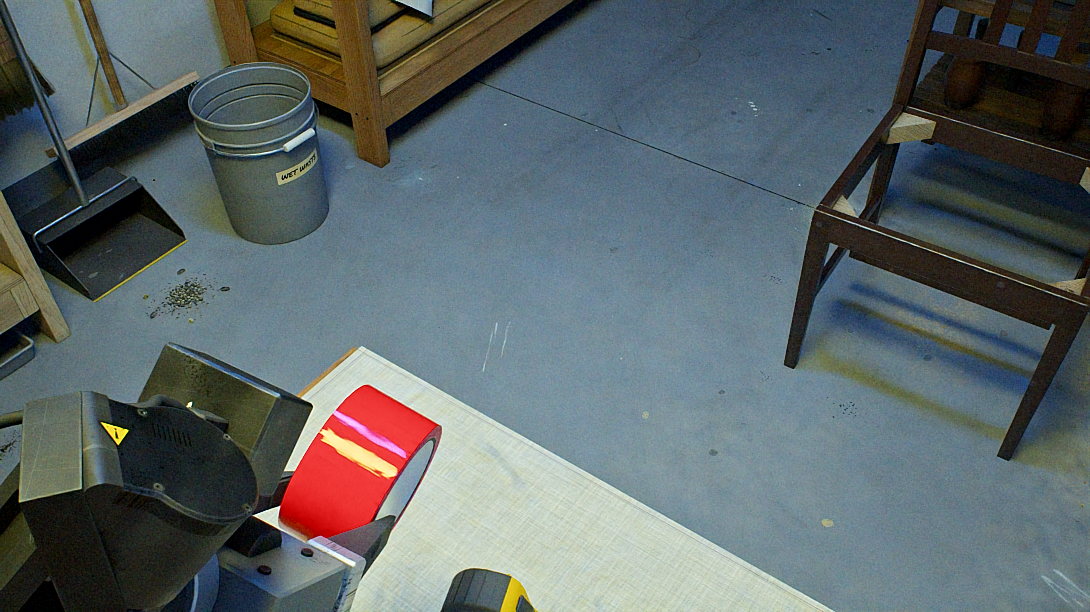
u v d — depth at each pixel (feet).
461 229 8.387
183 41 9.245
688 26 10.911
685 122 9.525
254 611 1.421
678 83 10.046
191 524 1.163
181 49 9.262
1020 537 6.113
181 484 1.180
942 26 10.827
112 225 8.475
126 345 7.439
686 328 7.484
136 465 1.148
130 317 7.660
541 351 7.331
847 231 6.153
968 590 5.854
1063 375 7.082
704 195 8.682
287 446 1.449
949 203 8.549
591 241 8.247
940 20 10.927
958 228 8.300
